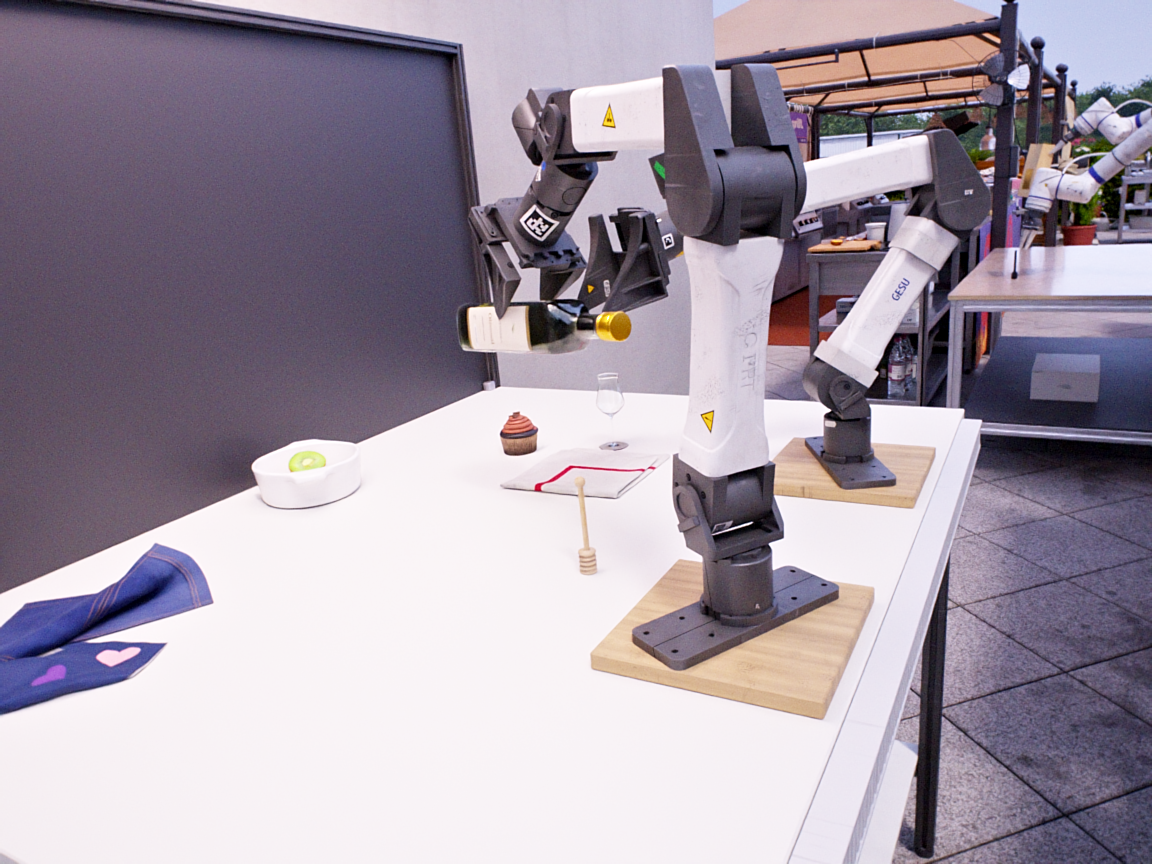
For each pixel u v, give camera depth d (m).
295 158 1.338
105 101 1.065
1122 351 4.497
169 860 0.559
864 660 0.722
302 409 1.387
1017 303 3.343
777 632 0.744
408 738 0.668
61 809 0.616
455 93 1.670
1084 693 2.094
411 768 0.632
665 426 1.453
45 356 1.023
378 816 0.585
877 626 0.773
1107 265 3.943
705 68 0.624
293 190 1.339
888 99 11.169
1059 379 3.693
